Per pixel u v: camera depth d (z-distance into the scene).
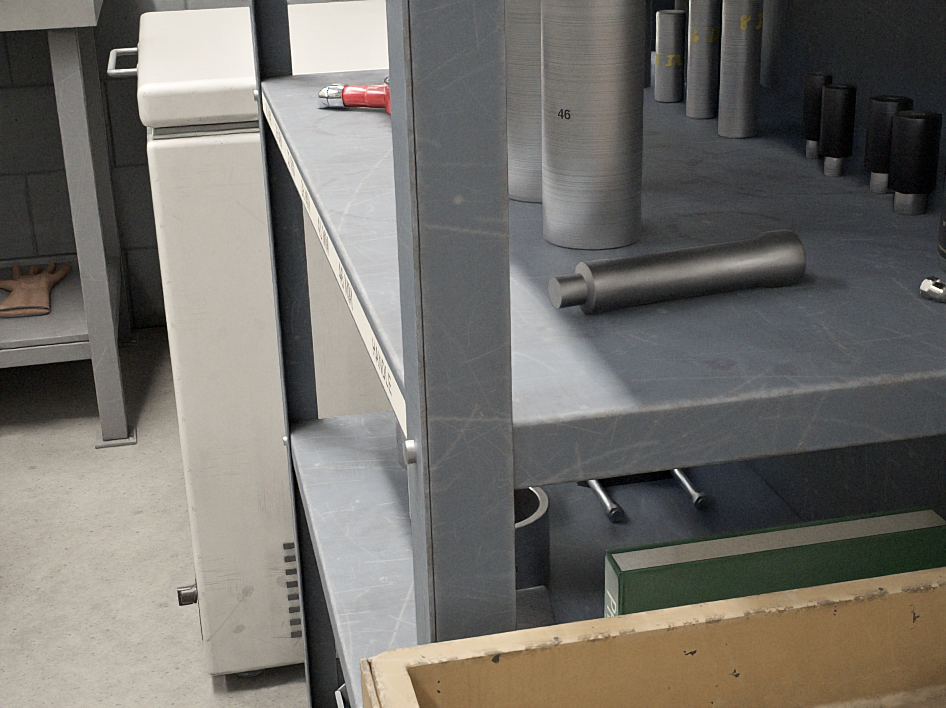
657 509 1.282
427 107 0.498
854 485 1.150
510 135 0.869
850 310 0.667
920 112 0.814
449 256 0.519
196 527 1.802
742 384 0.583
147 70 1.694
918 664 0.534
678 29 1.152
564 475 0.567
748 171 0.937
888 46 1.022
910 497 1.060
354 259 0.770
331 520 1.280
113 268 3.065
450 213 0.513
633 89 0.750
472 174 0.510
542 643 0.492
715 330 0.646
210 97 1.613
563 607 1.126
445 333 0.530
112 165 3.184
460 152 0.506
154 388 2.970
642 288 0.668
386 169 0.973
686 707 0.515
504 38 0.495
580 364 0.610
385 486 1.343
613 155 0.756
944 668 0.537
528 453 0.560
